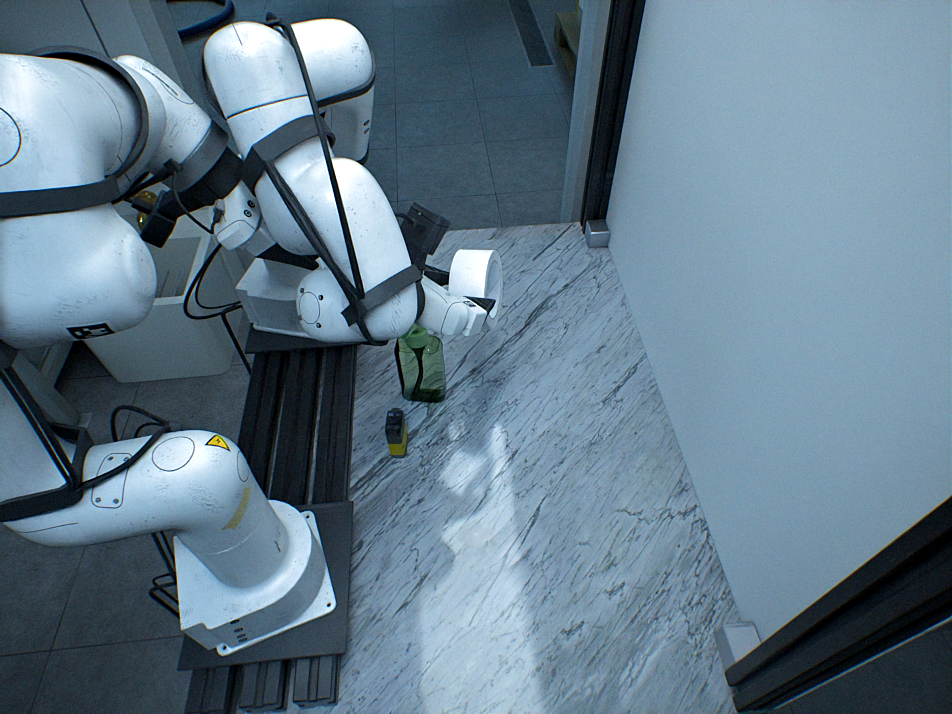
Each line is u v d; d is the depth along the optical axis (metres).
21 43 1.461
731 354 0.672
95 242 0.345
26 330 0.352
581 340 0.984
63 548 1.493
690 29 0.711
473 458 0.843
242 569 0.571
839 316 0.482
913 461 0.415
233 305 0.966
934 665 1.301
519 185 2.472
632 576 0.734
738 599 0.703
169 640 1.352
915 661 1.306
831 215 0.482
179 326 1.663
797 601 0.576
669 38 0.774
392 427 0.804
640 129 0.908
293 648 0.643
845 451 0.487
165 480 0.466
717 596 0.718
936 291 0.384
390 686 0.660
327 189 0.506
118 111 0.388
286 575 0.618
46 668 1.317
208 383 1.824
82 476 0.462
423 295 0.662
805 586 0.561
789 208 0.539
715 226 0.686
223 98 0.507
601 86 0.961
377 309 0.541
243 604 0.600
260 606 0.599
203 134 0.549
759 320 0.606
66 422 1.695
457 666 0.672
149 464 0.469
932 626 0.411
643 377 0.933
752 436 0.639
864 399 0.460
